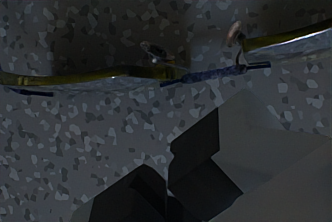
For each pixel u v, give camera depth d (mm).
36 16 236
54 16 233
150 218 117
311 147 87
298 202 65
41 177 250
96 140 238
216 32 212
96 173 241
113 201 121
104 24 227
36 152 249
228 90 215
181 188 111
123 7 223
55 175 248
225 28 211
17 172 254
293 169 71
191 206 112
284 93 208
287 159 89
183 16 215
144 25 221
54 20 234
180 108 223
